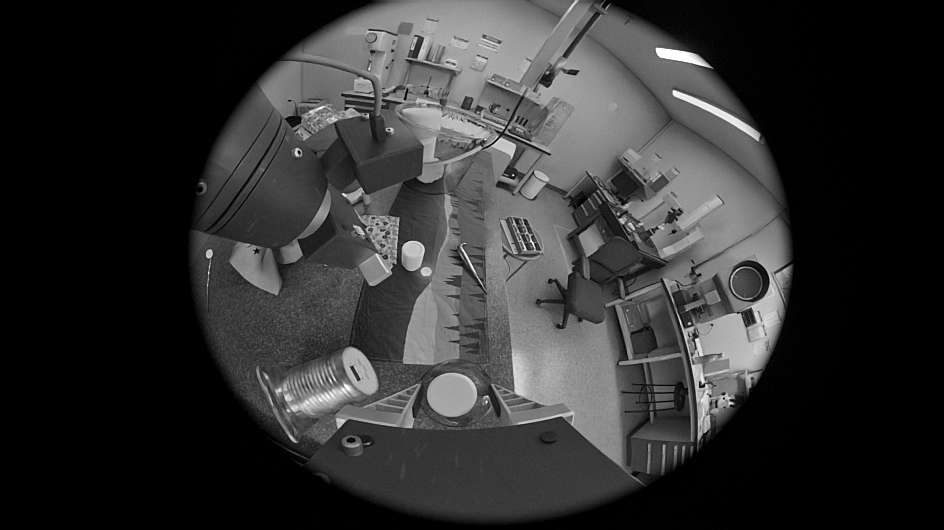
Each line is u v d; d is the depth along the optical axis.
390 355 0.308
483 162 0.887
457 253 0.513
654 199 2.199
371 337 0.311
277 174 0.051
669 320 1.727
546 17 0.869
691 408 0.747
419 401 0.086
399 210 0.511
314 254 0.104
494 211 0.687
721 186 1.252
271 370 0.131
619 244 1.357
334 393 0.168
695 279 1.531
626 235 1.646
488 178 0.810
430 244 0.493
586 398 1.305
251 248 0.226
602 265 1.548
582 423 1.134
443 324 0.390
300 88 1.137
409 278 0.417
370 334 0.313
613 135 2.250
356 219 0.166
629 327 1.787
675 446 0.607
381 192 0.520
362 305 0.337
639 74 1.226
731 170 1.090
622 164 2.567
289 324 0.241
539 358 1.397
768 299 0.664
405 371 0.302
